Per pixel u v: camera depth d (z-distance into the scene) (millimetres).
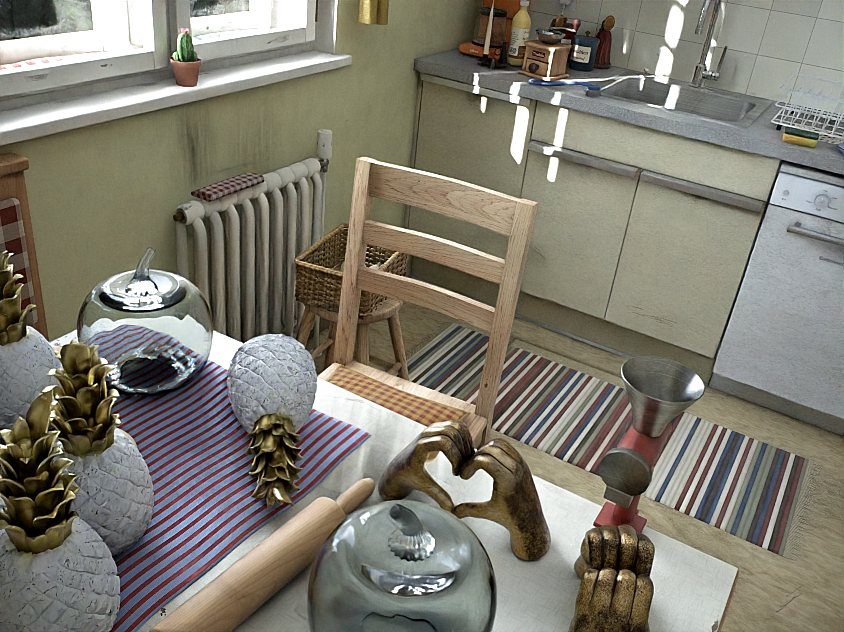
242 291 2356
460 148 2917
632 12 2978
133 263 2004
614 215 2708
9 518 765
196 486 1067
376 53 2619
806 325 2504
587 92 2594
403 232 1736
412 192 1704
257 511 1037
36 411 730
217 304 2160
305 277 2112
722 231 2541
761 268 2510
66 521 779
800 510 2313
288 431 1077
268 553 908
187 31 1905
